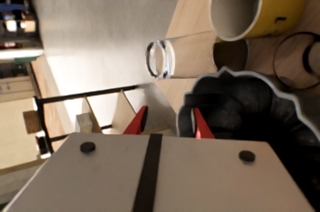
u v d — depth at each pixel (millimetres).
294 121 349
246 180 81
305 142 338
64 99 2084
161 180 80
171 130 1995
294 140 347
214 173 84
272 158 93
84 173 83
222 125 461
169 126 2014
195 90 389
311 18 309
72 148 97
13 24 6369
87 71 3693
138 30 2149
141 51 2175
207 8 455
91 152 95
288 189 77
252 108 405
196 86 383
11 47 6507
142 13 2039
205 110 454
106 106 3270
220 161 90
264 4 267
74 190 75
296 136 346
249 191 76
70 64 4511
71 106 5155
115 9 2460
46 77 7376
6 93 8828
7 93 8850
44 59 7031
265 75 278
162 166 87
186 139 105
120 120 2502
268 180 81
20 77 9561
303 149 343
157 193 74
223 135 470
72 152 95
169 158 92
